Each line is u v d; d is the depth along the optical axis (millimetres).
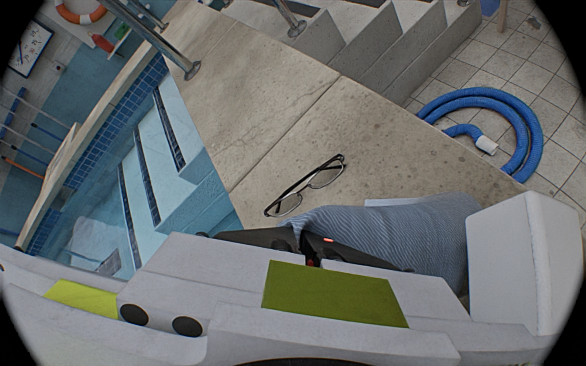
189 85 799
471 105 1110
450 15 1173
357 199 335
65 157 1640
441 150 298
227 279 67
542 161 890
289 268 58
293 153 431
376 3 983
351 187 347
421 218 186
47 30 2238
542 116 939
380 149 344
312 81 476
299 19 921
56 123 2888
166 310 53
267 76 567
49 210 1651
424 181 296
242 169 490
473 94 1114
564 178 824
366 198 329
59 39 2410
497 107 1027
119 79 1523
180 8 1369
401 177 314
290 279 55
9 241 2223
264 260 77
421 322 63
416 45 1141
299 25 881
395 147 333
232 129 562
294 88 497
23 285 66
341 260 92
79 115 2976
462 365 58
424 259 180
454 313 70
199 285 62
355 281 58
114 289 67
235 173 497
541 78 983
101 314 58
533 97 983
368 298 54
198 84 762
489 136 1041
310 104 459
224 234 98
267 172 448
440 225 191
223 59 733
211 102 667
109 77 2903
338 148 383
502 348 57
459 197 231
